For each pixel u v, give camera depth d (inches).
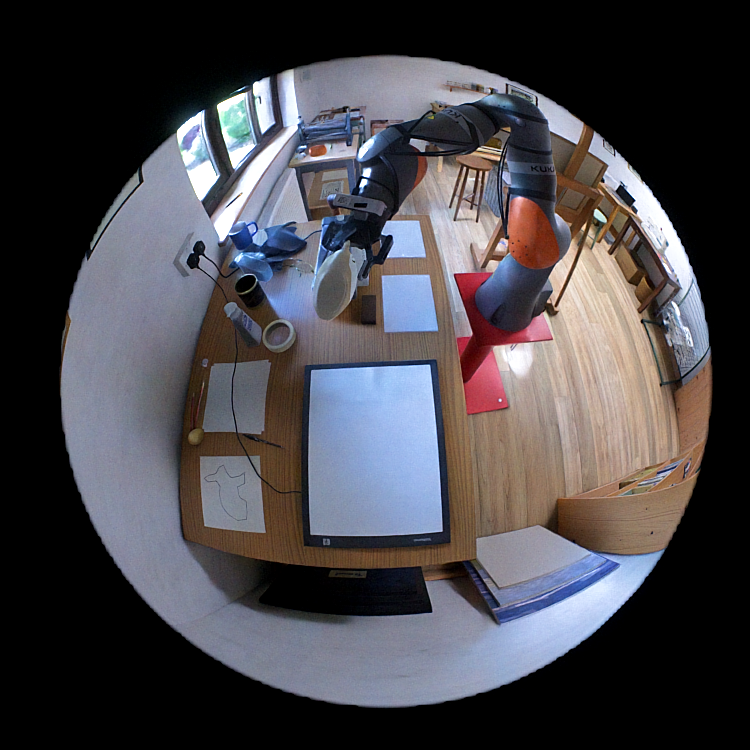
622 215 76.59
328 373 28.90
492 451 58.97
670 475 25.22
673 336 57.48
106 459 13.66
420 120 14.47
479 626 23.65
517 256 24.74
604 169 27.52
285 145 51.29
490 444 59.54
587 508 41.58
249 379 29.24
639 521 24.31
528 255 23.46
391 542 23.04
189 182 22.52
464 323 70.39
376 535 23.29
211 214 38.22
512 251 24.97
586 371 65.40
